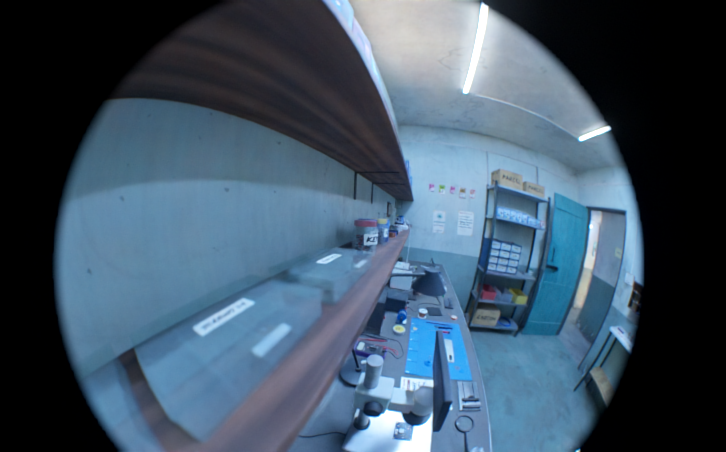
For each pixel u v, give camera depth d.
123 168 0.064
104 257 0.064
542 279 1.417
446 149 1.728
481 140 1.497
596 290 0.939
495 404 0.884
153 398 0.059
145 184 0.102
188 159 0.149
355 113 0.225
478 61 0.410
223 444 0.057
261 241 0.321
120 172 0.062
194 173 0.165
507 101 0.670
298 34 0.057
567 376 0.678
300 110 0.208
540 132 0.772
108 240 0.068
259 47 0.062
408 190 1.149
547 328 1.439
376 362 0.305
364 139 0.340
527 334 1.638
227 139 0.194
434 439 0.329
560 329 1.337
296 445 0.325
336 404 0.489
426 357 0.695
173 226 0.156
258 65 0.089
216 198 0.212
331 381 0.143
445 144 1.703
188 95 0.088
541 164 1.186
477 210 1.805
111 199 0.061
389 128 0.272
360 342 0.773
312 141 0.354
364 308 0.252
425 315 1.040
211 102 0.126
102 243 0.060
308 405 0.107
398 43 0.492
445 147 1.724
